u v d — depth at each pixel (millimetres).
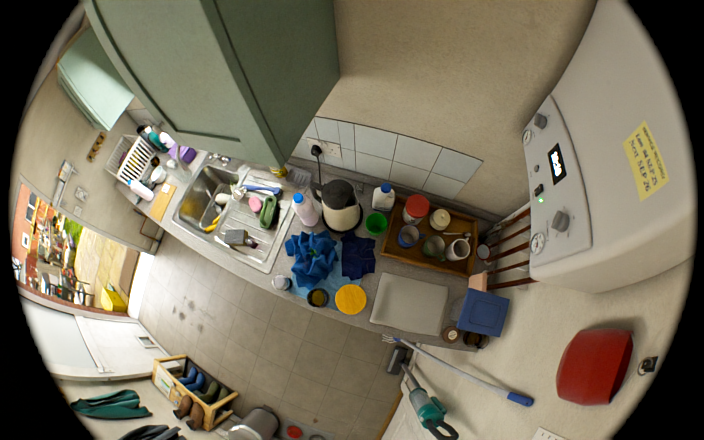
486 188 737
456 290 804
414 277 837
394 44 389
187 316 1560
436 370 958
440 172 760
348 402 1291
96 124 617
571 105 220
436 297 793
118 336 925
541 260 267
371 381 1368
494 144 539
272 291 830
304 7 252
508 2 186
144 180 1081
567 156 235
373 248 877
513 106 399
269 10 193
